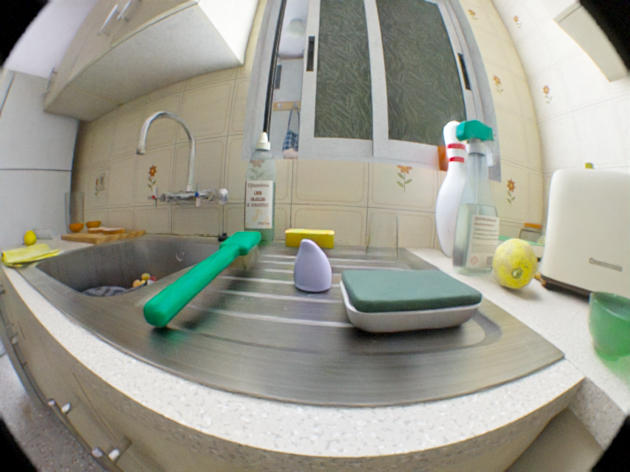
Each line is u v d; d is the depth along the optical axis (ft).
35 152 1.101
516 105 1.547
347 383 0.339
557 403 0.166
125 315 0.456
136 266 1.728
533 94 1.414
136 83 1.575
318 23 1.940
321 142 2.201
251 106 1.980
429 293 0.533
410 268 1.237
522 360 0.302
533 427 0.177
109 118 1.972
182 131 1.933
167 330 0.441
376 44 1.864
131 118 1.950
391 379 0.342
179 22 0.915
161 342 0.389
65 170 1.805
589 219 0.444
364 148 2.174
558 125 1.173
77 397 0.327
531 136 1.583
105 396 0.243
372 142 2.112
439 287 0.576
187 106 1.887
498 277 0.782
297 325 0.590
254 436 0.224
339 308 0.709
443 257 1.511
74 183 2.183
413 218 1.884
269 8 1.753
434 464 0.195
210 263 0.724
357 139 2.165
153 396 0.246
